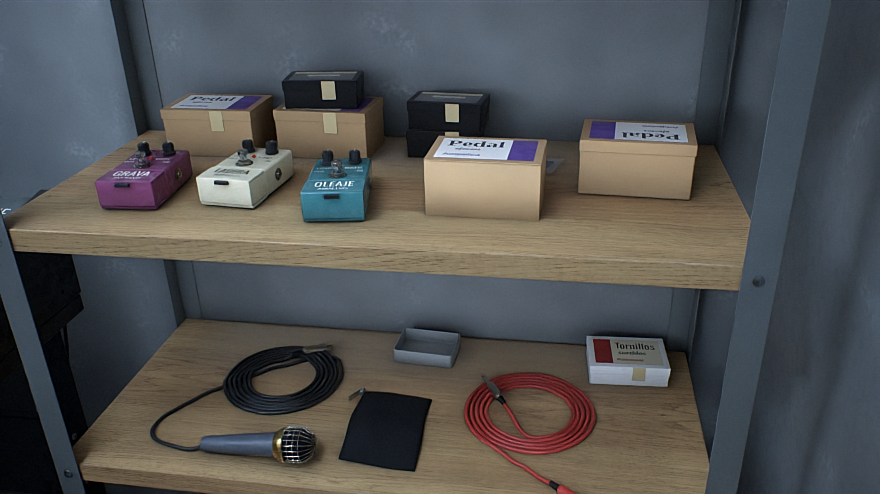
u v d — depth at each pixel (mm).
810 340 969
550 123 1149
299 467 1049
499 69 1126
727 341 1261
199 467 1054
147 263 1383
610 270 803
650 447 1068
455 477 1024
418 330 1314
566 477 1019
